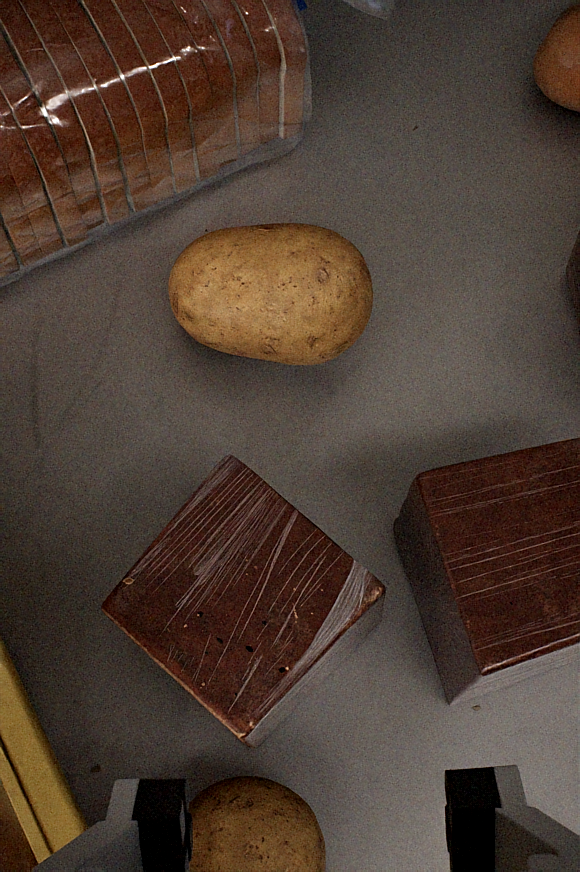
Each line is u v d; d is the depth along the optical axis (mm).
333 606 590
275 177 761
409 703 670
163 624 595
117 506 703
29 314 738
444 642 638
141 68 649
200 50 658
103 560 695
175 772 661
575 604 592
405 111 773
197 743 665
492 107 773
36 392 724
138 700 672
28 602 689
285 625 590
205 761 663
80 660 679
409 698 670
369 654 678
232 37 662
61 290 742
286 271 663
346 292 668
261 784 608
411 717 668
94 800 657
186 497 704
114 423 718
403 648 678
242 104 705
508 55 784
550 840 245
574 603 592
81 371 727
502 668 582
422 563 641
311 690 659
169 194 744
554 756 660
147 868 265
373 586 591
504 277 740
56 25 650
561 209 752
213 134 699
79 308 738
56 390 724
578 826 649
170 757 663
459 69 781
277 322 668
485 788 264
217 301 674
